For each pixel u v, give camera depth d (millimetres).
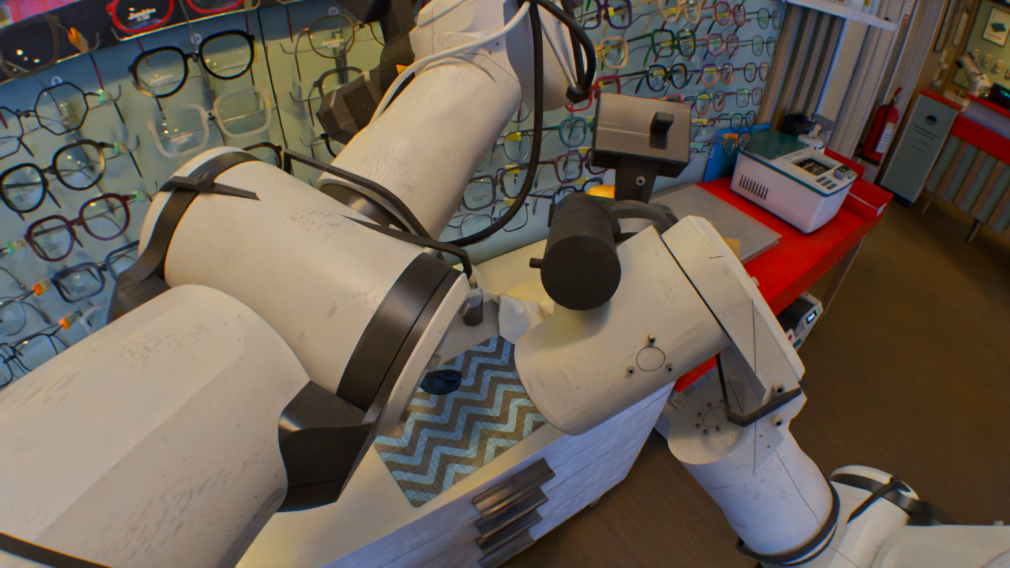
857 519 229
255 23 467
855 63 1996
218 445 104
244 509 108
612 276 182
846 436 1404
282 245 147
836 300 2012
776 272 943
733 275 173
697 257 181
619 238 255
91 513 68
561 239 180
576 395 206
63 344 519
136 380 97
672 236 196
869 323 1878
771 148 1126
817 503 221
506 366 731
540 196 787
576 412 210
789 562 233
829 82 1533
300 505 148
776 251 1009
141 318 115
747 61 1073
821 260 1013
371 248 159
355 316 145
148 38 402
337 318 145
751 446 202
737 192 1215
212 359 117
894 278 2173
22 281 439
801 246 1032
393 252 163
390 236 172
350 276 149
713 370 1330
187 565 85
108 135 432
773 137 1202
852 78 2062
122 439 84
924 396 1514
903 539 196
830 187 976
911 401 1500
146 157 476
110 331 107
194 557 87
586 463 802
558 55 286
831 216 1111
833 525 218
